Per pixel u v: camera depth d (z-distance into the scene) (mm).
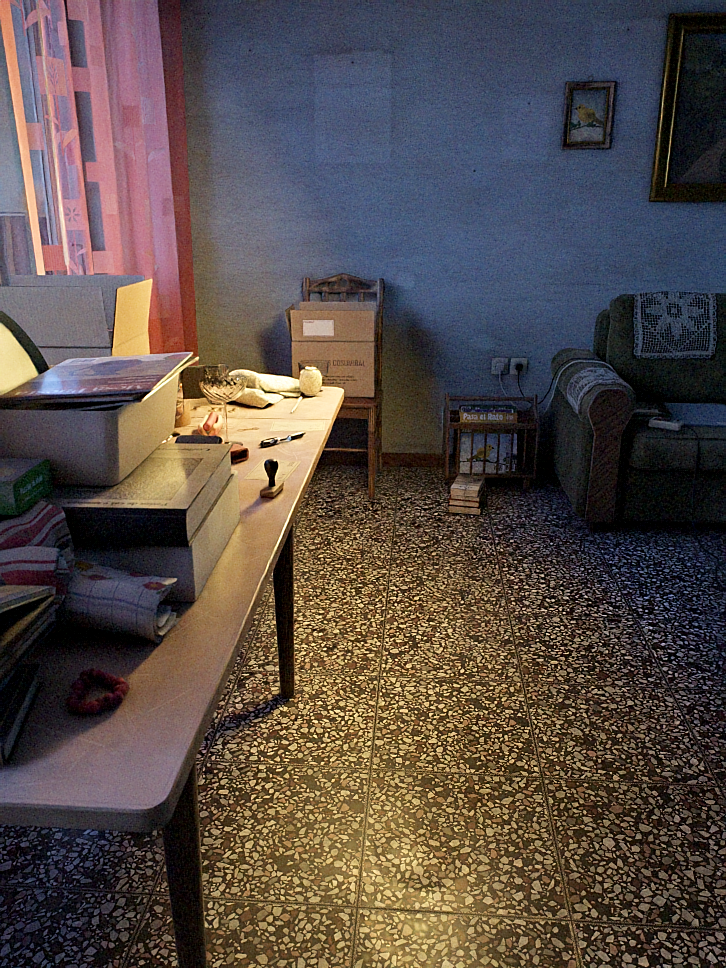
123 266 2875
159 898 1570
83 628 1047
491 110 3584
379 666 2353
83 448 1114
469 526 3369
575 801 1822
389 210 3752
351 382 3542
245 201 3788
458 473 3735
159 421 1306
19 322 1740
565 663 2367
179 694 906
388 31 3516
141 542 1066
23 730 845
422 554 3102
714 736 2043
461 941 1477
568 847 1692
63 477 1136
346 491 3779
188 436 1562
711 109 3507
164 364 1292
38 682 921
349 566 3000
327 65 3577
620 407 3055
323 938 1484
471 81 3554
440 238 3774
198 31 3574
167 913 1536
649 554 3099
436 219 3748
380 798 1832
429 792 1850
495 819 1769
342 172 3714
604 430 3088
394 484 3872
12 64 2202
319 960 1441
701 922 1516
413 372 3985
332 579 2897
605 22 3442
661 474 3160
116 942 1477
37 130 2372
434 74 3556
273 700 2193
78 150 2487
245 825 1753
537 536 3267
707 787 1865
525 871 1632
